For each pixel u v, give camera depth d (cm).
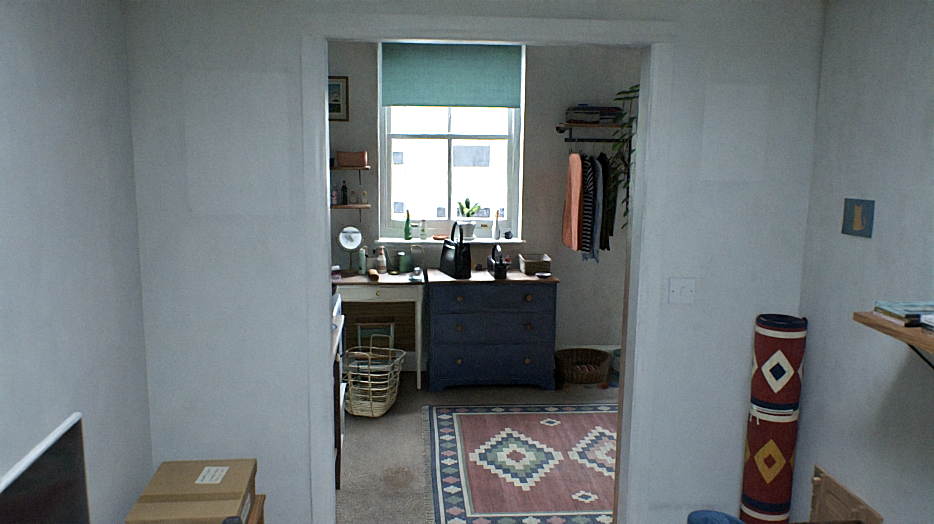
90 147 197.8
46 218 172.8
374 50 526.9
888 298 209.7
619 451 301.1
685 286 250.9
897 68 205.7
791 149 246.7
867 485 219.3
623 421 267.9
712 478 265.0
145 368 240.6
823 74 241.3
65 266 182.6
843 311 230.9
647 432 258.1
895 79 206.5
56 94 178.1
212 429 247.2
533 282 516.3
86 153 195.2
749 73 241.2
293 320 243.1
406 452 427.3
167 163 231.4
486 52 537.2
